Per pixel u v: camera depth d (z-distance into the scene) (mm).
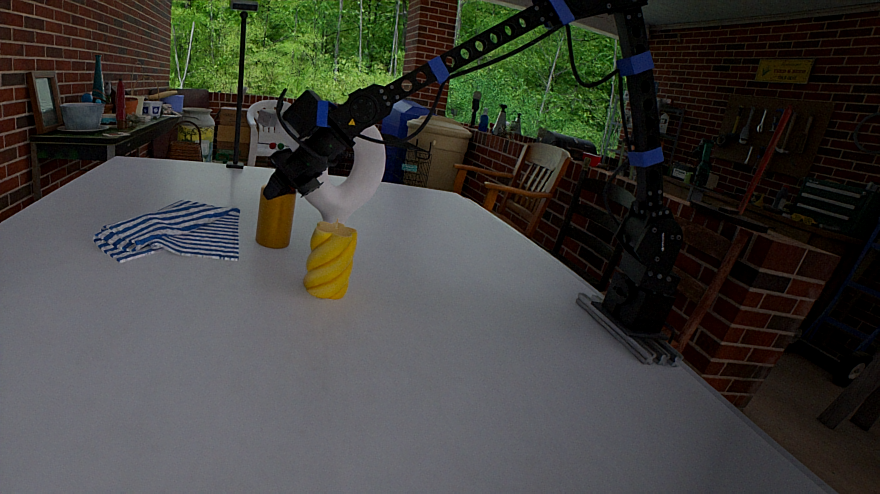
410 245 813
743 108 1705
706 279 805
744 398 727
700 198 1809
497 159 2462
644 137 379
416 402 392
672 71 2460
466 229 932
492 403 376
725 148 1926
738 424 253
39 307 568
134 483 318
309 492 304
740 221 687
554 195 1802
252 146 3676
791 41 1226
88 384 429
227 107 4412
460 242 842
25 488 307
